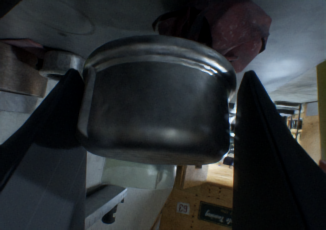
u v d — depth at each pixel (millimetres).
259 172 54
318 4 102
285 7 108
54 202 64
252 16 94
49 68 243
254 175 57
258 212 55
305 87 3030
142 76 53
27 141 53
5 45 257
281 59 175
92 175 963
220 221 4238
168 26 116
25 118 556
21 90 279
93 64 62
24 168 51
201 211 4349
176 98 52
